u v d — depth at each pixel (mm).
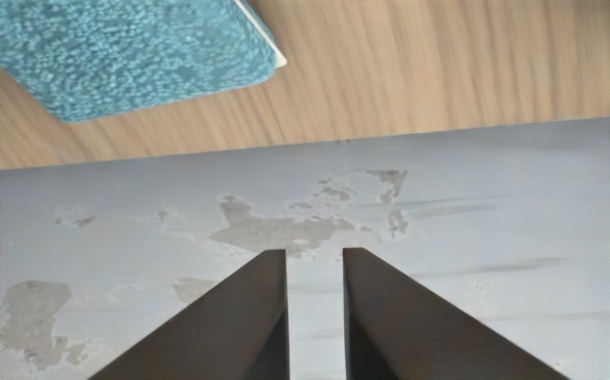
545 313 426
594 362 415
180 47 371
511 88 411
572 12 385
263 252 127
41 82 383
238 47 373
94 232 465
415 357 101
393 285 117
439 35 392
